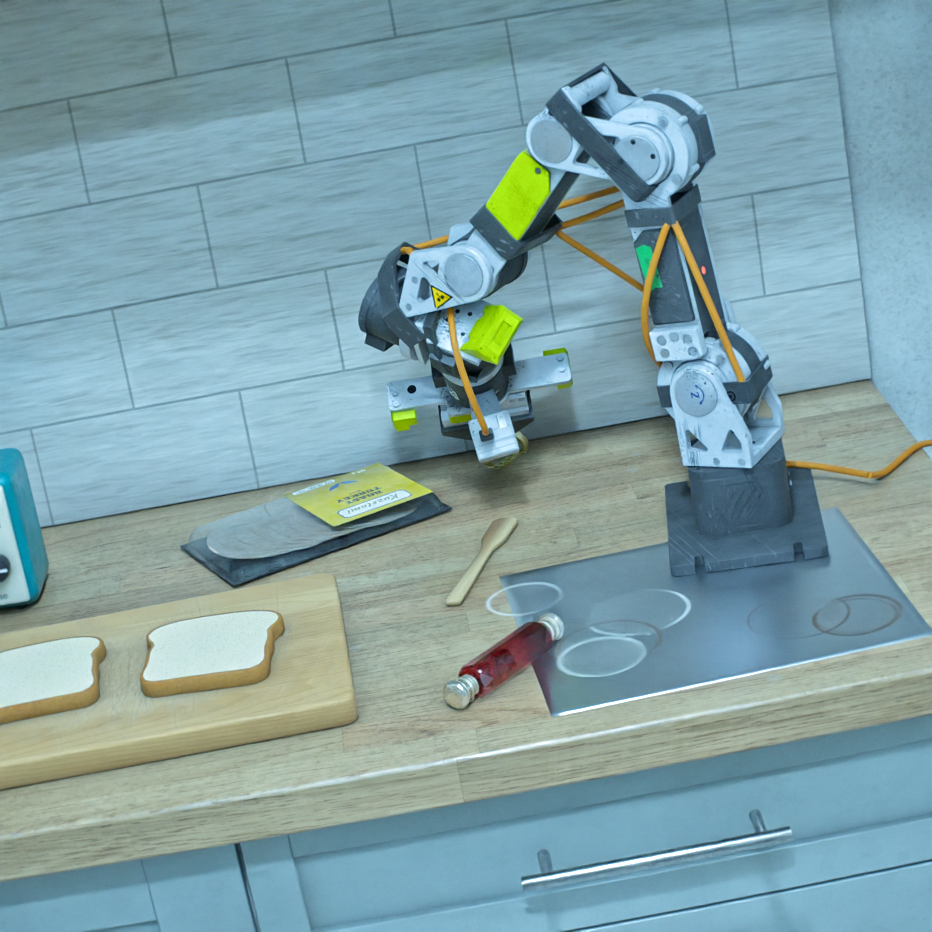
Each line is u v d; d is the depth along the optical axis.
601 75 1.879
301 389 2.186
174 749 1.711
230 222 2.127
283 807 1.648
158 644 1.828
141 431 2.188
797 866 1.743
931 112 2.149
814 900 1.755
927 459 2.016
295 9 2.065
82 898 1.707
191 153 2.102
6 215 2.108
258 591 1.929
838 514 1.936
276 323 2.162
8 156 2.090
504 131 2.117
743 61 2.111
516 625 1.838
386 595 1.935
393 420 2.085
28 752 1.712
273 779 1.660
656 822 1.729
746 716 1.651
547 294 2.173
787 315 2.197
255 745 1.715
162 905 1.714
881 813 1.742
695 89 2.117
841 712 1.656
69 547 2.156
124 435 2.188
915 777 1.734
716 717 1.649
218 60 2.075
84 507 2.209
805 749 1.709
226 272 2.142
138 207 2.115
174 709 1.743
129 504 2.212
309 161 2.113
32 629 1.930
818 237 2.173
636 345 2.196
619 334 2.191
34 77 2.067
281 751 1.699
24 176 2.097
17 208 2.107
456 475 2.168
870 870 1.750
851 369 2.220
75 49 2.061
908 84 2.138
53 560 2.132
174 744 1.710
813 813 1.737
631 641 1.776
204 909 1.717
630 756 1.655
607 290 2.175
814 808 1.736
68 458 2.192
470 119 2.111
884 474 1.988
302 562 2.031
